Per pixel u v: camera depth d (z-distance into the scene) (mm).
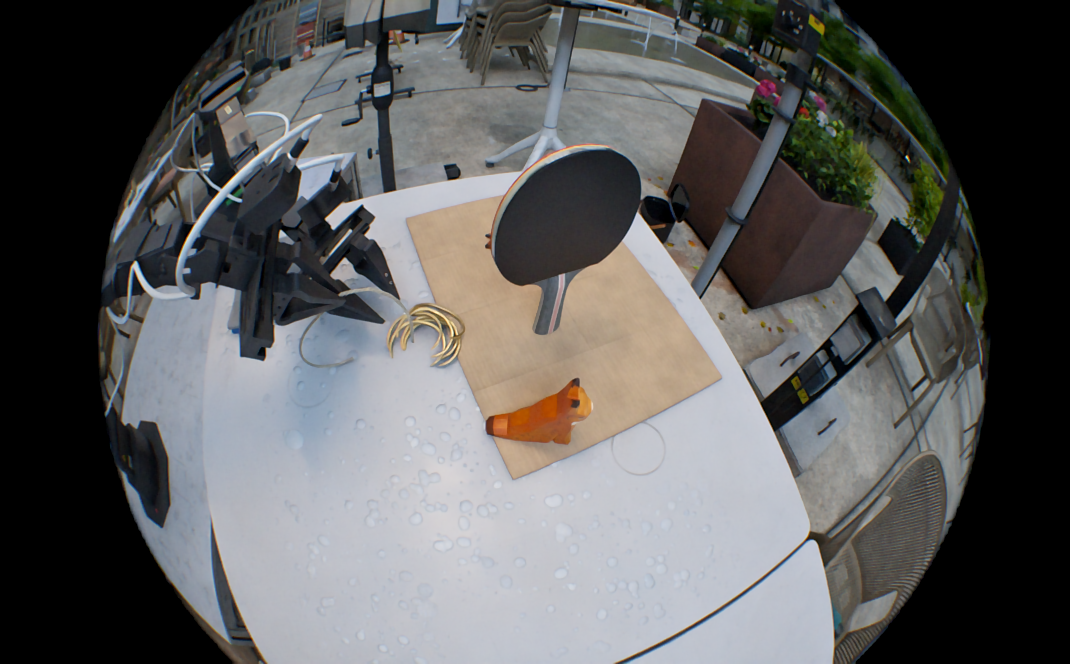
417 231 557
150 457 269
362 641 254
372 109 2344
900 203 4651
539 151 1642
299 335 439
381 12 728
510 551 345
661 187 2059
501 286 517
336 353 435
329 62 3521
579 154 281
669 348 498
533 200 301
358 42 801
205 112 242
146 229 139
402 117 2254
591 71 3269
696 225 1810
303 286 279
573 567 342
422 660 256
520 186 286
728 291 1662
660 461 417
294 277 274
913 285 649
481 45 2353
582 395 350
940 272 1095
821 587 317
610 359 477
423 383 432
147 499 216
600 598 324
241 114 296
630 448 422
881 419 1389
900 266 2305
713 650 282
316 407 393
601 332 497
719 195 1588
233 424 353
